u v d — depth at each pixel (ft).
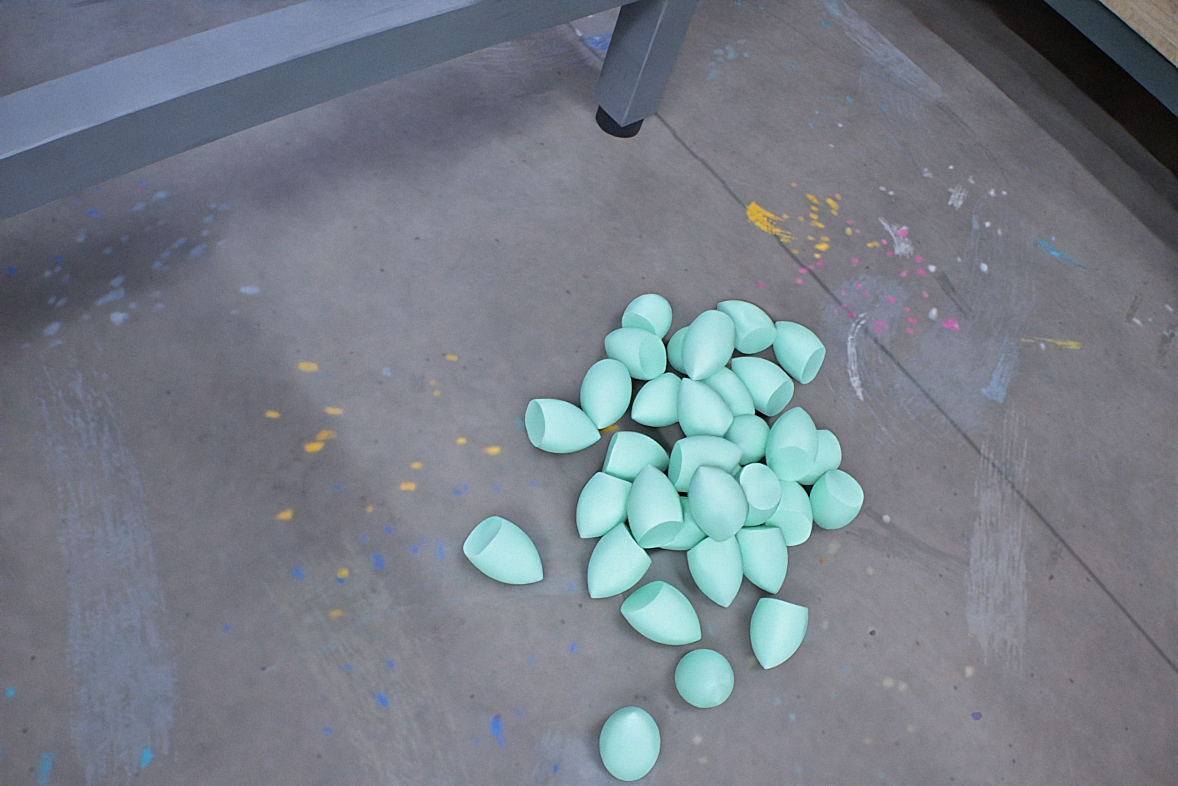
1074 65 4.105
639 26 2.724
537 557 2.150
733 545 2.233
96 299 2.318
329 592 2.086
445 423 2.375
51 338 2.233
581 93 3.144
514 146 2.938
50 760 1.770
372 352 2.431
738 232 2.976
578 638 2.169
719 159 3.136
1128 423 2.975
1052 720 2.346
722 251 2.915
